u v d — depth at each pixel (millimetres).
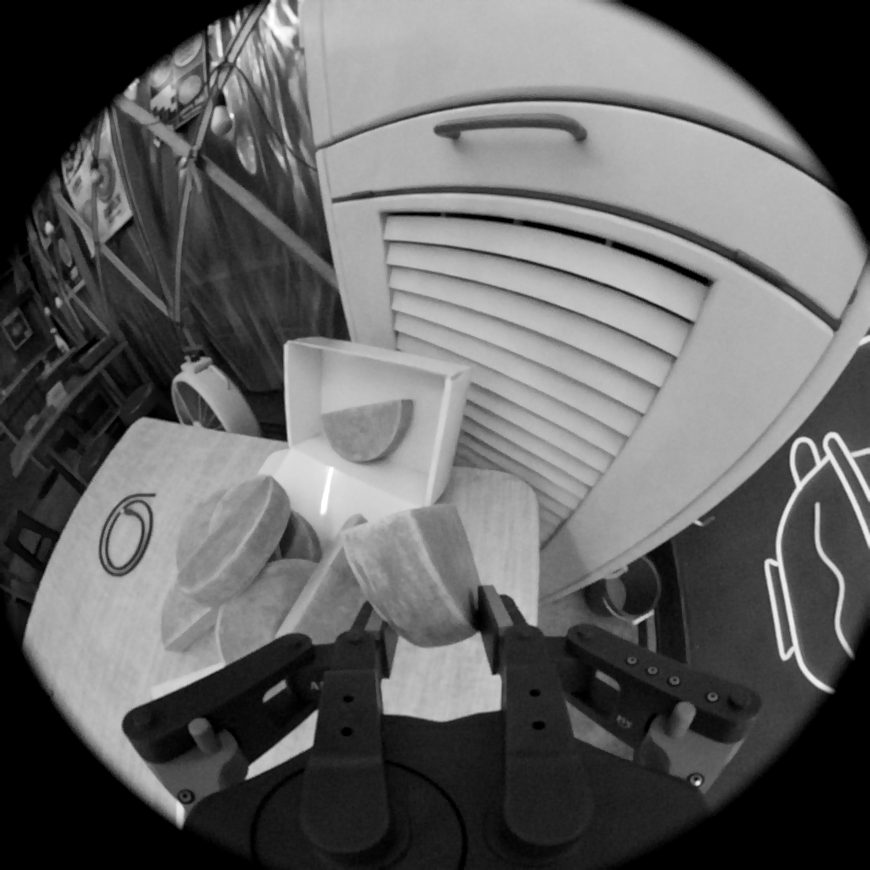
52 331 773
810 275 57
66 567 195
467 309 299
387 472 342
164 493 328
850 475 152
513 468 416
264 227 1742
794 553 259
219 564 150
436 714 178
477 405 392
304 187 1492
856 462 140
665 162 88
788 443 326
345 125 191
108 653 142
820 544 197
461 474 356
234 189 488
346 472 326
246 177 1369
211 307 2415
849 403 159
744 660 279
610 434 268
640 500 273
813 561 203
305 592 193
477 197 191
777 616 247
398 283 331
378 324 404
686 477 214
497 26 60
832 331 60
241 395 864
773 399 118
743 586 380
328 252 1928
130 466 363
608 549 362
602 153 110
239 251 1909
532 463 380
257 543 169
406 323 375
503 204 183
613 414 250
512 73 92
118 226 517
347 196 272
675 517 249
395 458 367
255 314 2465
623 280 169
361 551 80
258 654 53
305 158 1307
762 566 340
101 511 288
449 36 78
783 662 174
